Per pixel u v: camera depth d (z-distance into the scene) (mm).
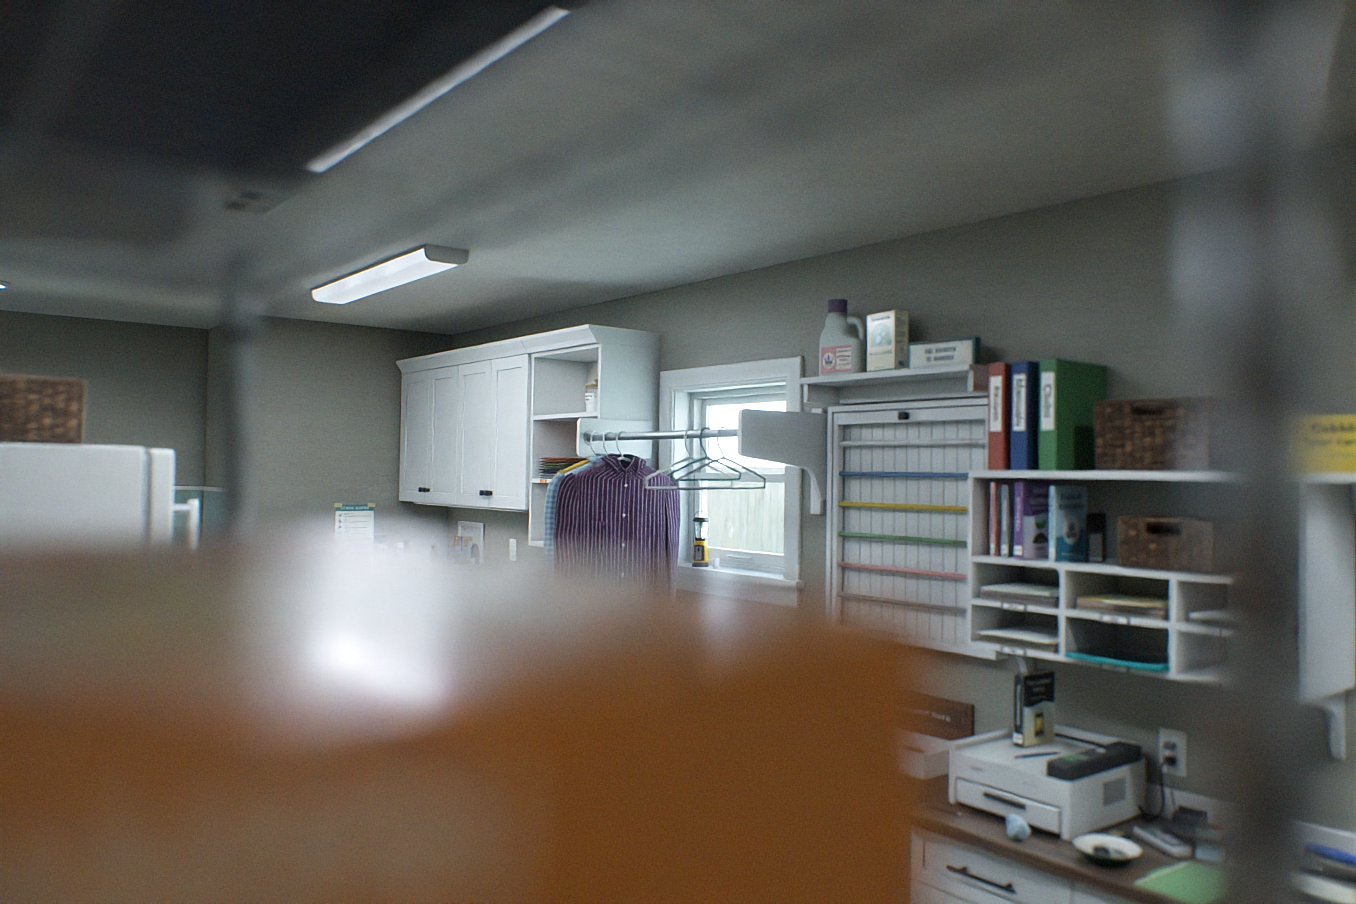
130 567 288
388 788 145
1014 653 2744
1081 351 2910
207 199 612
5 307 5267
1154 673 2448
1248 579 237
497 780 156
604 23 1829
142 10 363
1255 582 236
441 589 246
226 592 234
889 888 217
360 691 142
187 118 467
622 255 3783
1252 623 236
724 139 2454
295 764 136
